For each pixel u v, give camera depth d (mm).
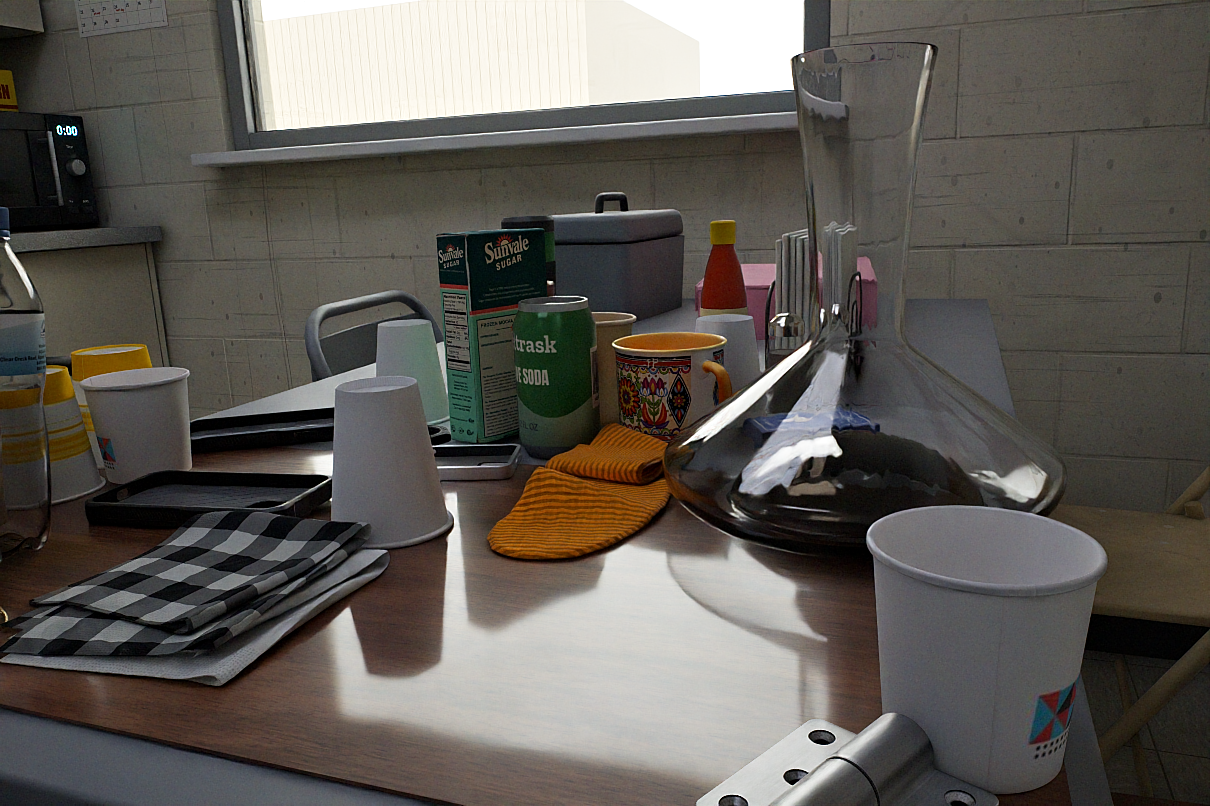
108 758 350
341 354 1504
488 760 335
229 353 2485
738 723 351
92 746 358
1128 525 1305
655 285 1532
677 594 466
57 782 336
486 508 608
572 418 712
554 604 461
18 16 2366
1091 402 1772
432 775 327
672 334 783
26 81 2518
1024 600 282
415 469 550
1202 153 1619
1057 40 1657
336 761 338
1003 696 293
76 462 668
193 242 2442
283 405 964
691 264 1986
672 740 342
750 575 486
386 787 322
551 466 660
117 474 695
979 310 1448
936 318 1383
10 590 506
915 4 1724
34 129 2286
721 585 475
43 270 2182
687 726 351
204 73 2310
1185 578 1127
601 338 796
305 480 647
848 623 428
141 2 2325
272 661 415
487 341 758
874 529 332
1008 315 1789
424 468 556
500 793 316
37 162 2298
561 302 746
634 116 1981
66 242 2191
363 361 1582
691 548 526
